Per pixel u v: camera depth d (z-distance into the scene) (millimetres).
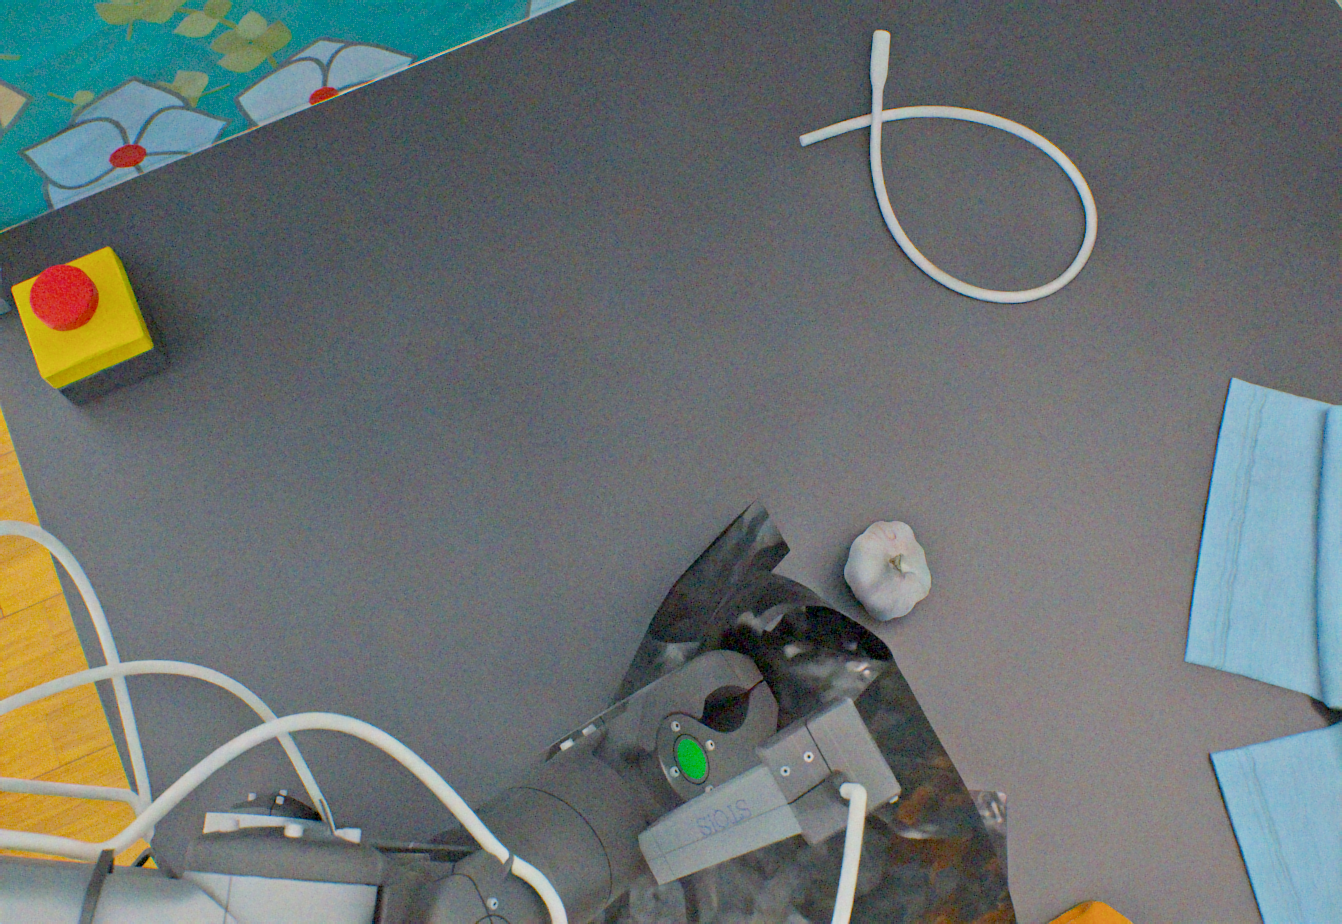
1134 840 856
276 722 495
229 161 973
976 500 916
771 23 1017
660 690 626
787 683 698
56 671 1613
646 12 1016
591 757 602
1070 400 938
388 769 856
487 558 896
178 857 838
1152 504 919
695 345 943
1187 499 920
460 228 963
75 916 422
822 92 1001
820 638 715
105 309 880
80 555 890
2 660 1615
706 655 666
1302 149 998
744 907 788
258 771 854
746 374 938
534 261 957
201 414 919
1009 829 856
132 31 842
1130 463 926
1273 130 1002
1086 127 998
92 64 851
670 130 989
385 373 931
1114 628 894
